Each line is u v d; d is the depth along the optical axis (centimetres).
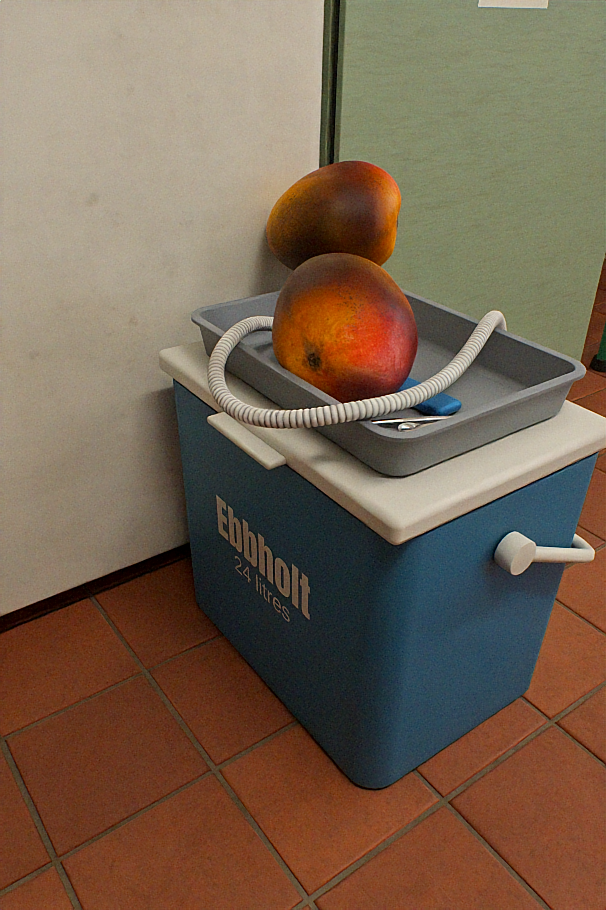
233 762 73.6
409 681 63.9
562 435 63.1
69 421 78.5
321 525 61.0
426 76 91.3
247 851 65.9
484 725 78.0
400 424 62.0
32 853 65.4
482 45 94.3
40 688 81.0
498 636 70.4
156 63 68.0
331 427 59.8
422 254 104.0
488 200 107.1
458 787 72.1
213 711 78.8
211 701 79.9
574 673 84.3
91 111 66.5
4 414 73.9
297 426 54.8
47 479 79.9
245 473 69.5
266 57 73.9
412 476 57.1
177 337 81.8
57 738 75.5
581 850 66.6
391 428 62.9
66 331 74.0
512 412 60.6
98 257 72.6
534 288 122.5
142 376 81.3
